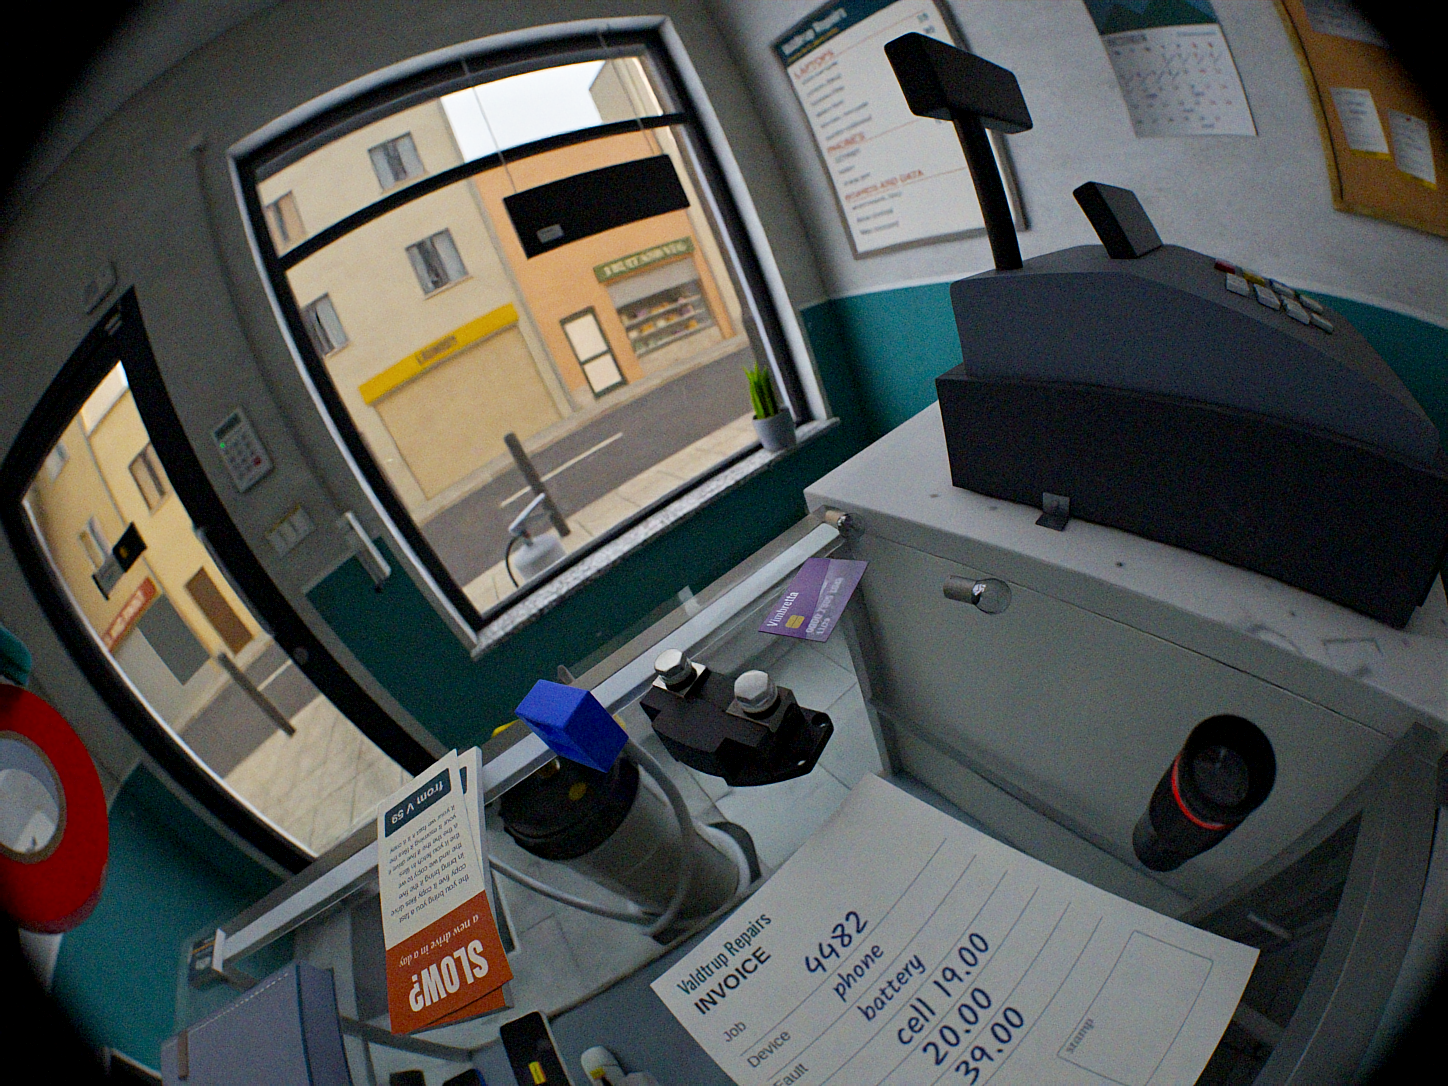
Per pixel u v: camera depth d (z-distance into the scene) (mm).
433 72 674
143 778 539
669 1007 133
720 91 1099
